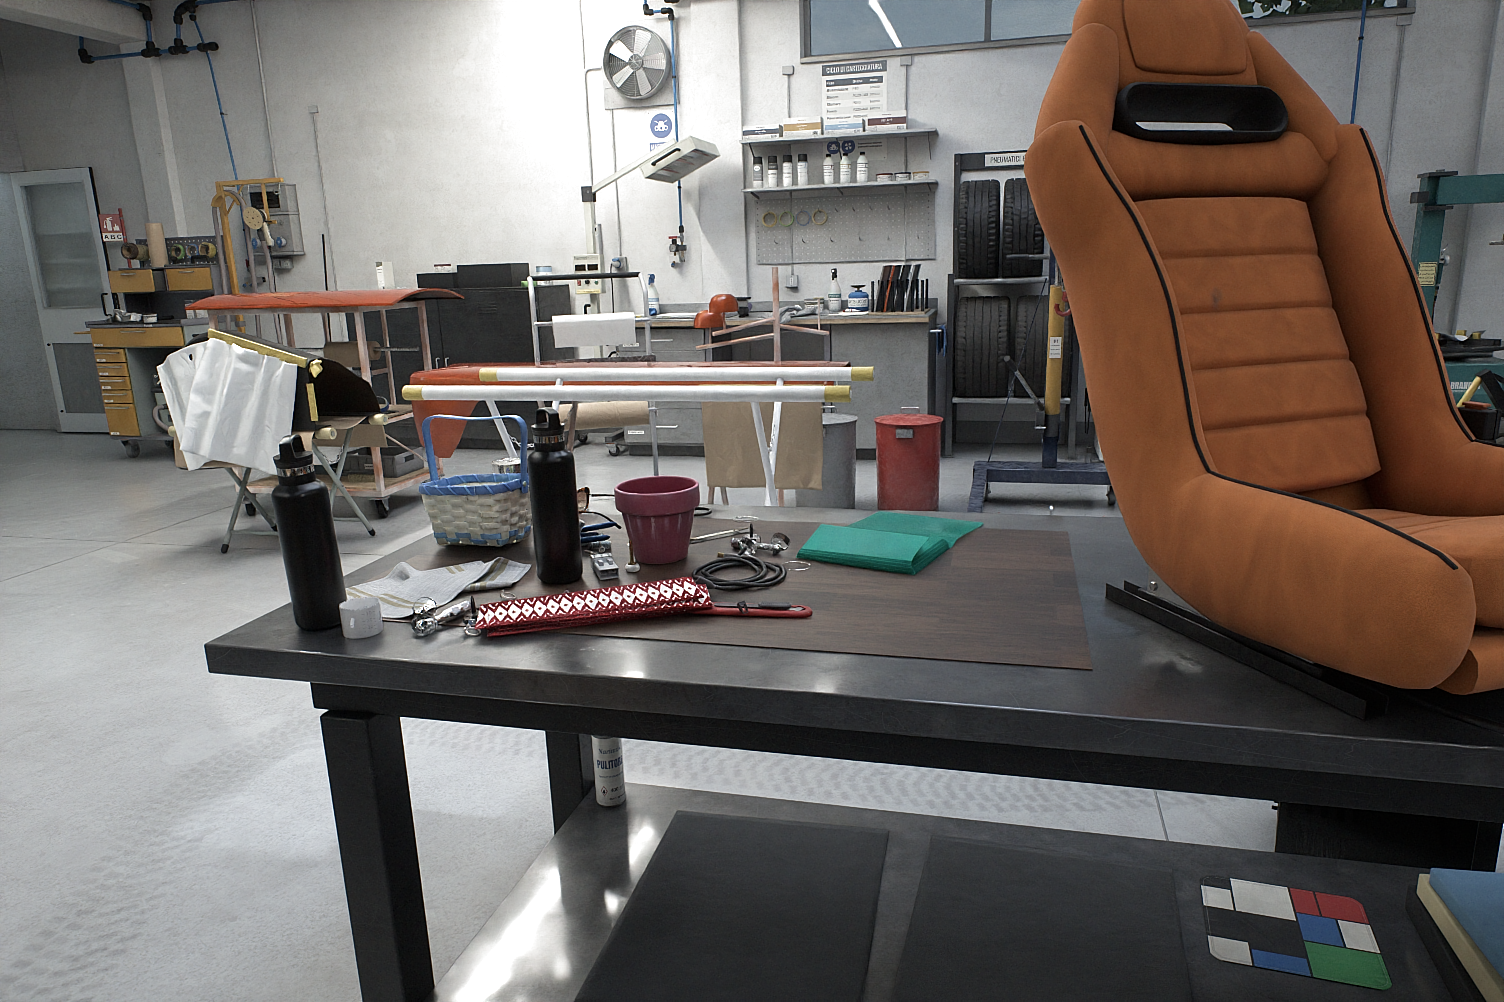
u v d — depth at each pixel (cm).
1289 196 147.0
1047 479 489.4
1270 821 221.2
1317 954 159.5
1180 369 122.4
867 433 613.5
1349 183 143.3
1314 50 566.5
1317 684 108.7
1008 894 176.6
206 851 223.3
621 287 705.1
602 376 362.4
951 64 616.1
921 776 245.2
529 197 706.3
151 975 184.2
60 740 279.5
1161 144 139.1
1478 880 157.7
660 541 162.8
